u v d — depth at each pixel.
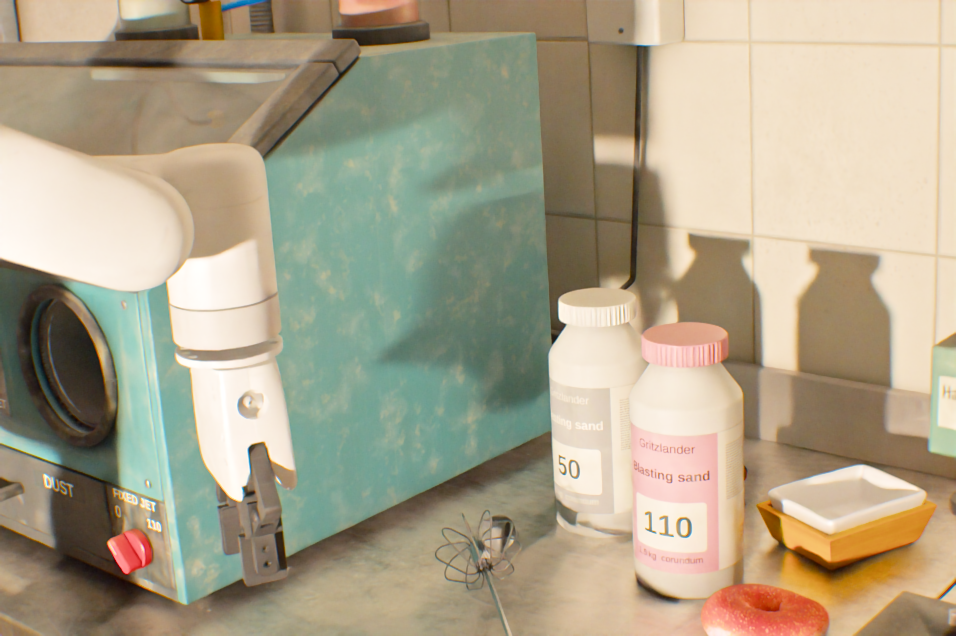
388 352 1.296
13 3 2.222
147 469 1.136
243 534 0.986
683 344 1.098
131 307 1.095
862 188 1.348
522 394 1.458
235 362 0.949
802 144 1.379
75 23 2.145
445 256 1.339
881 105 1.315
